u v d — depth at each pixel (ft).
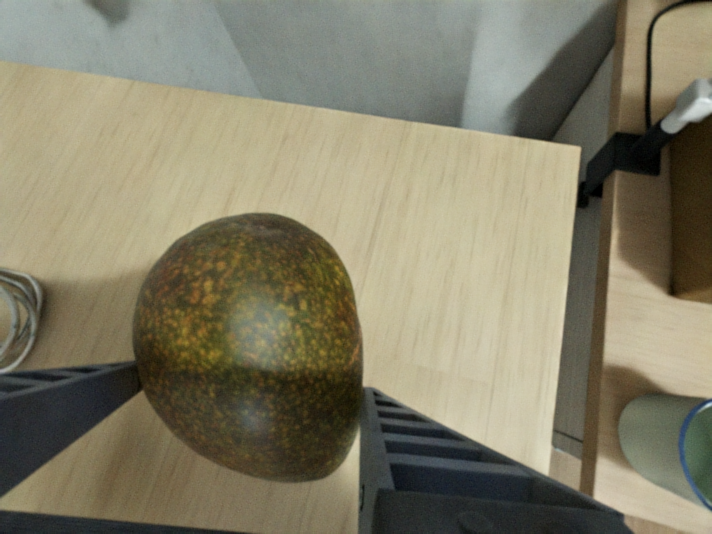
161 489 0.653
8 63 1.027
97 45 1.569
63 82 0.985
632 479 1.003
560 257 0.715
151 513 0.643
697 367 1.072
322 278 0.328
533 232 0.735
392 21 2.002
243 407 0.280
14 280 0.773
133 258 0.801
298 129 0.866
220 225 0.325
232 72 2.510
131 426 0.692
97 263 0.806
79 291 0.789
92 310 0.772
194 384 0.280
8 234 0.851
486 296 0.705
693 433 1.010
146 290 0.298
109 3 1.581
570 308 1.562
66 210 0.857
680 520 0.966
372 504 0.174
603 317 1.152
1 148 0.934
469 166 0.794
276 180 0.829
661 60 1.407
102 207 0.850
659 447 0.860
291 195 0.813
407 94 2.507
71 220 0.847
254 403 0.282
